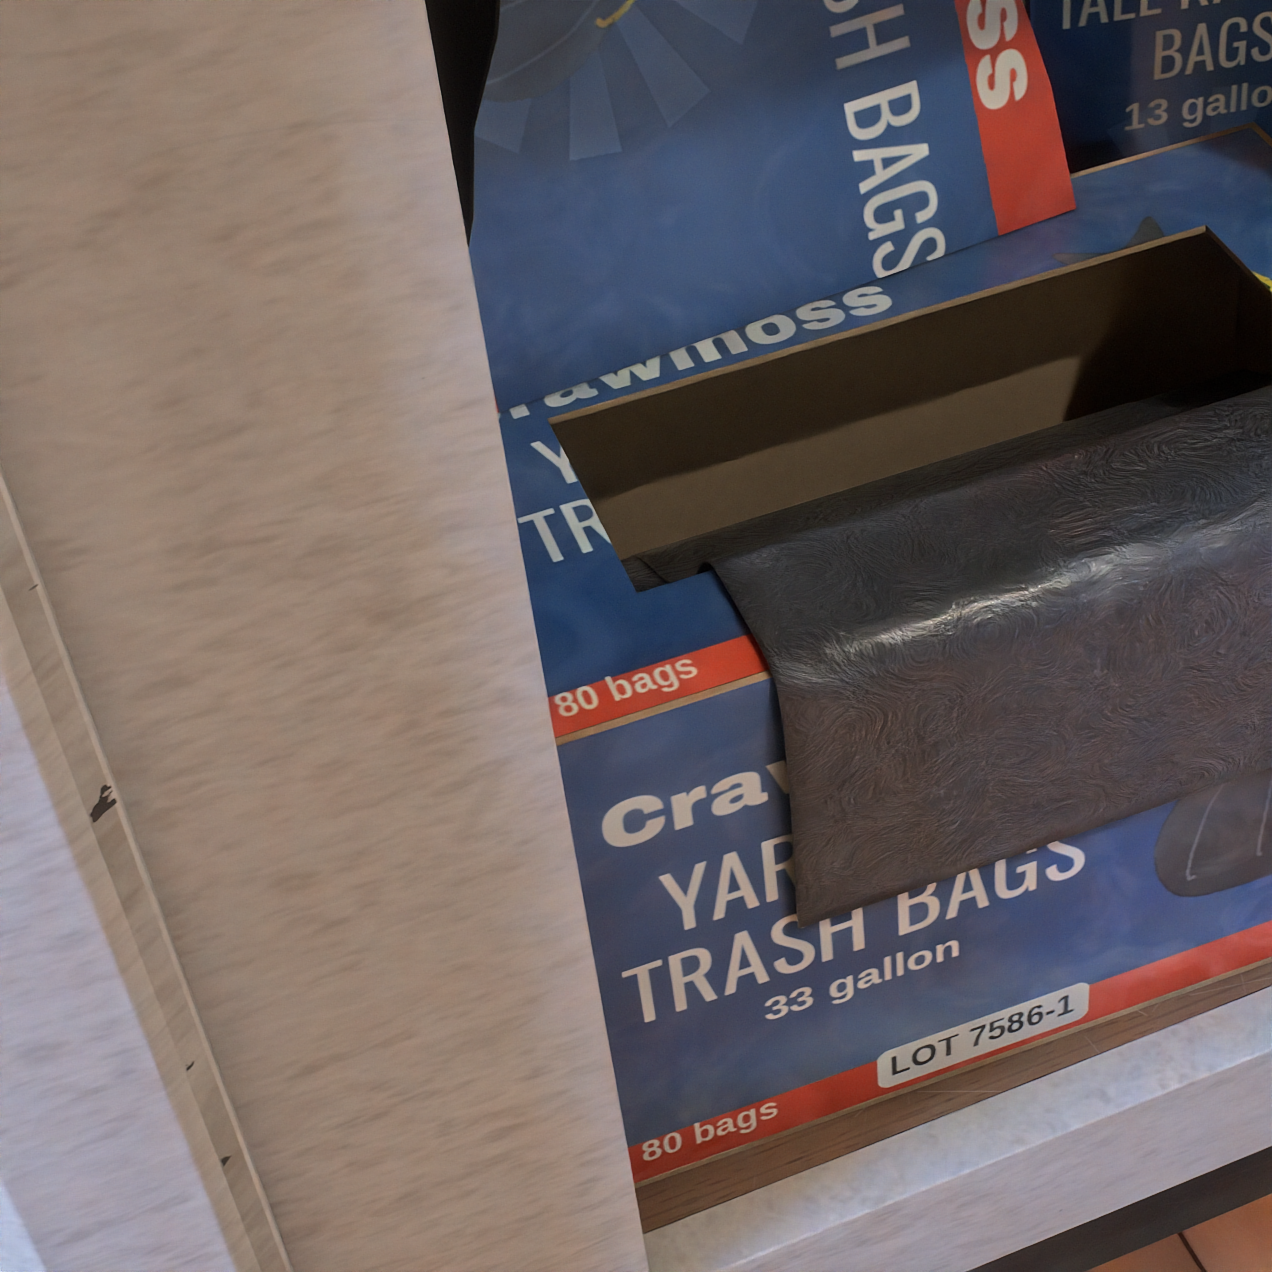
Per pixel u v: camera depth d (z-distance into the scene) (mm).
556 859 499
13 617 389
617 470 678
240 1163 497
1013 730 564
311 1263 555
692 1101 625
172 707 436
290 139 374
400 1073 524
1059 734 571
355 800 467
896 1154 641
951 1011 638
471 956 508
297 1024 502
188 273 382
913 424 704
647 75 597
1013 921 621
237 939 480
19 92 352
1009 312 688
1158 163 666
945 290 633
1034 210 648
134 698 432
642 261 613
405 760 466
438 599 443
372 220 388
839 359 679
